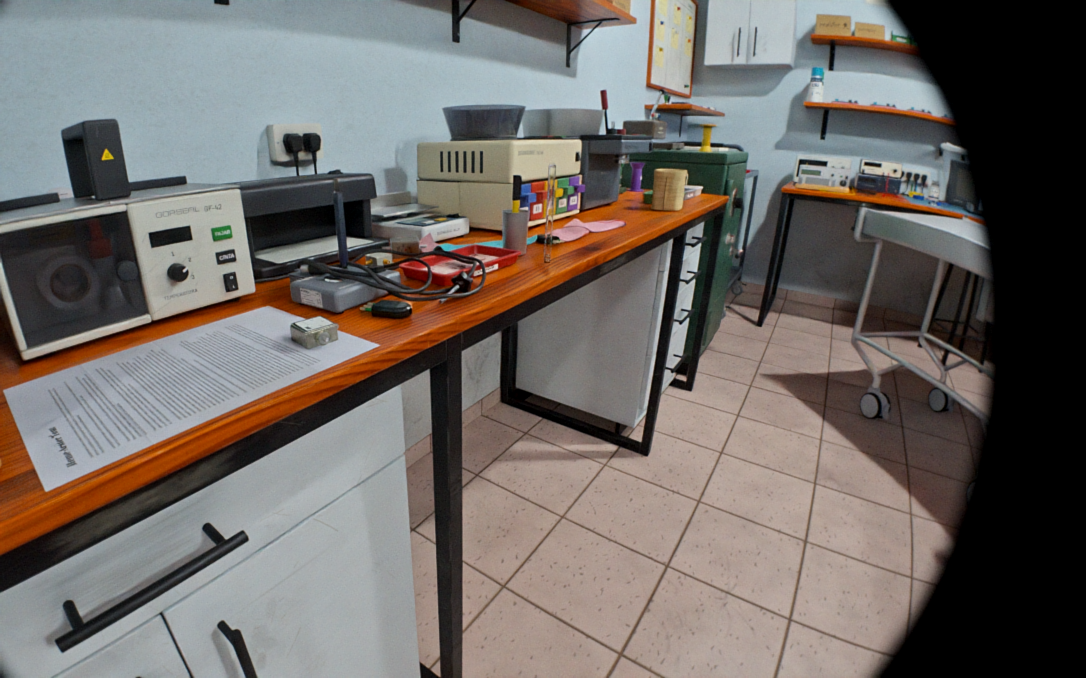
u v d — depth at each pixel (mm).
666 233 1164
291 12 918
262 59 900
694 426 1740
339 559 587
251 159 937
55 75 649
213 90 845
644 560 1186
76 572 345
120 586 376
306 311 594
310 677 594
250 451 391
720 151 1985
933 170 2288
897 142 2384
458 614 761
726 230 1992
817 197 2254
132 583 384
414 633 773
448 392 593
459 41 1297
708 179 1812
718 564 1153
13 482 287
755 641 945
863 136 2501
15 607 309
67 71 660
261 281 711
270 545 498
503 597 1106
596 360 1660
